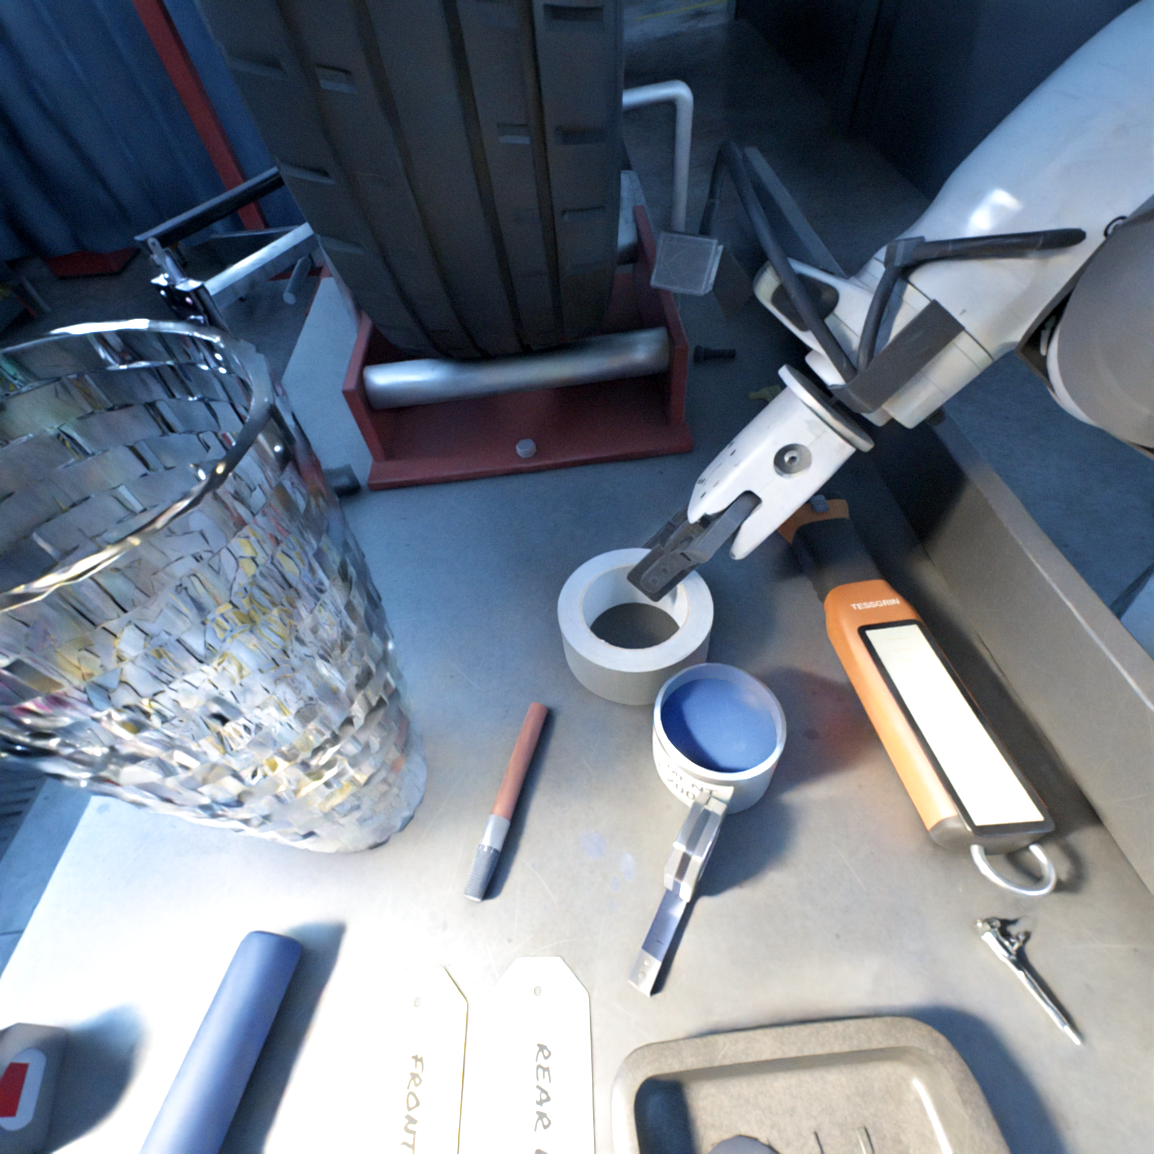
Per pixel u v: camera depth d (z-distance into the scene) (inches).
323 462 26.52
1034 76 86.57
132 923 15.51
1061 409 73.19
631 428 24.82
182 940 15.11
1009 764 14.00
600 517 22.44
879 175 118.35
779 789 15.55
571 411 26.06
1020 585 15.84
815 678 17.36
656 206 124.15
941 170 105.88
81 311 121.04
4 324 115.20
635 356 23.01
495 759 16.88
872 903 13.89
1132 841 13.81
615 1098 11.46
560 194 13.44
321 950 14.55
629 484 23.40
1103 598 57.25
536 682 18.28
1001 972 13.01
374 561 22.35
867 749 15.97
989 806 13.49
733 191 123.48
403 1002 13.68
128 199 116.96
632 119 157.07
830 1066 12.18
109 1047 14.03
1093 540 61.30
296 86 11.48
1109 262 9.34
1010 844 13.38
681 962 13.55
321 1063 13.29
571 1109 12.32
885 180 116.71
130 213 118.14
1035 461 68.61
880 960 13.27
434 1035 13.26
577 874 14.83
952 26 102.08
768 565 20.10
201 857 16.27
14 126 108.95
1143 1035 12.33
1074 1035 12.25
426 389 23.58
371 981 14.04
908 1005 12.80
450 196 13.16
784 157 129.96
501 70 11.38
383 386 23.55
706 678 15.70
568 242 14.66
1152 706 12.89
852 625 16.74
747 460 14.61
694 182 128.77
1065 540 61.64
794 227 28.02
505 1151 12.10
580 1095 12.43
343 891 15.26
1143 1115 11.72
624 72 181.65
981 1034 12.47
